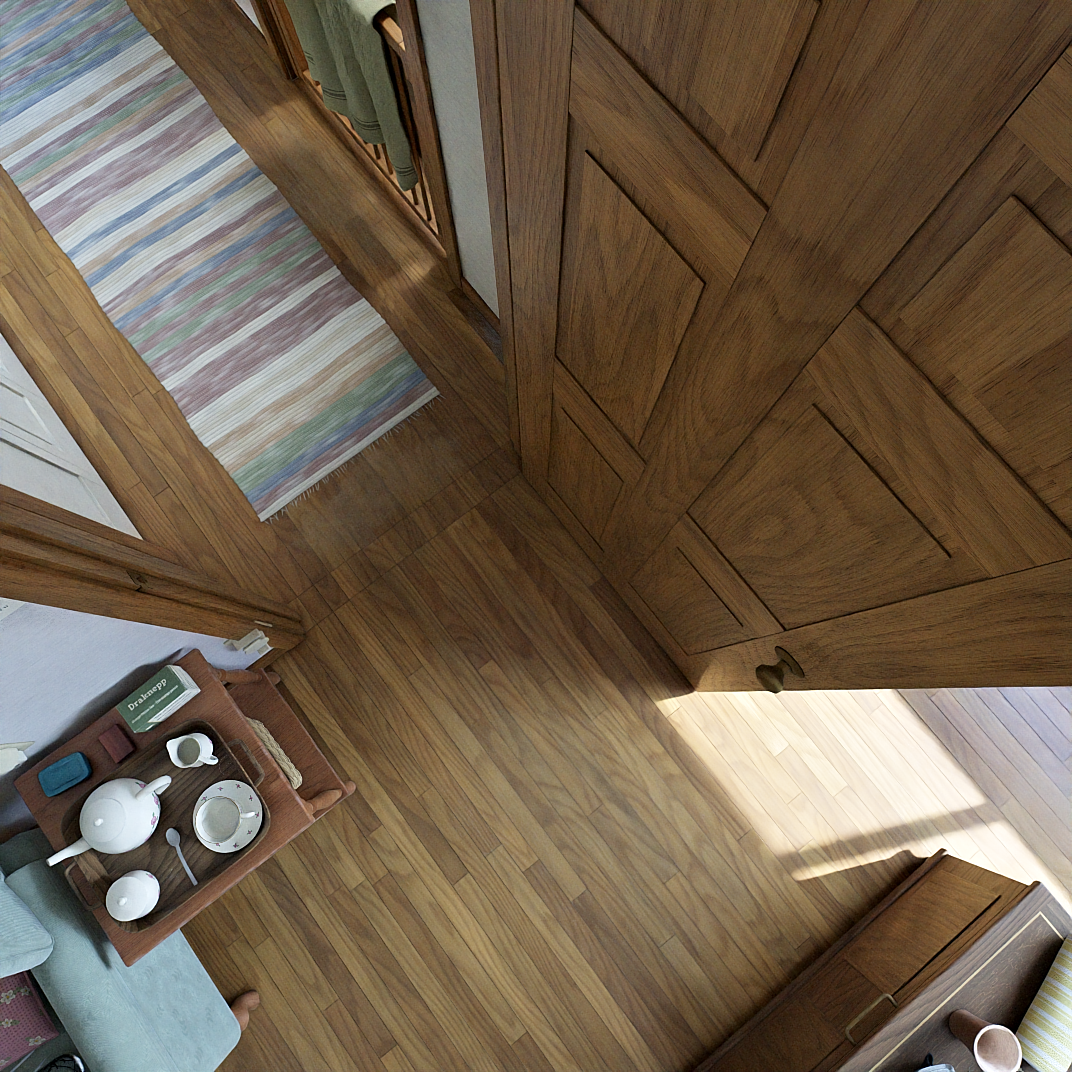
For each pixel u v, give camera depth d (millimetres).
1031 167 410
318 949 2082
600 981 2069
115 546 1329
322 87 2214
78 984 1510
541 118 817
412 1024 2047
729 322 761
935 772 2180
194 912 1562
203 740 1580
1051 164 396
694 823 2150
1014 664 724
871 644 971
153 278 2468
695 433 1012
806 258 603
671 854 2134
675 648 2069
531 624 2258
